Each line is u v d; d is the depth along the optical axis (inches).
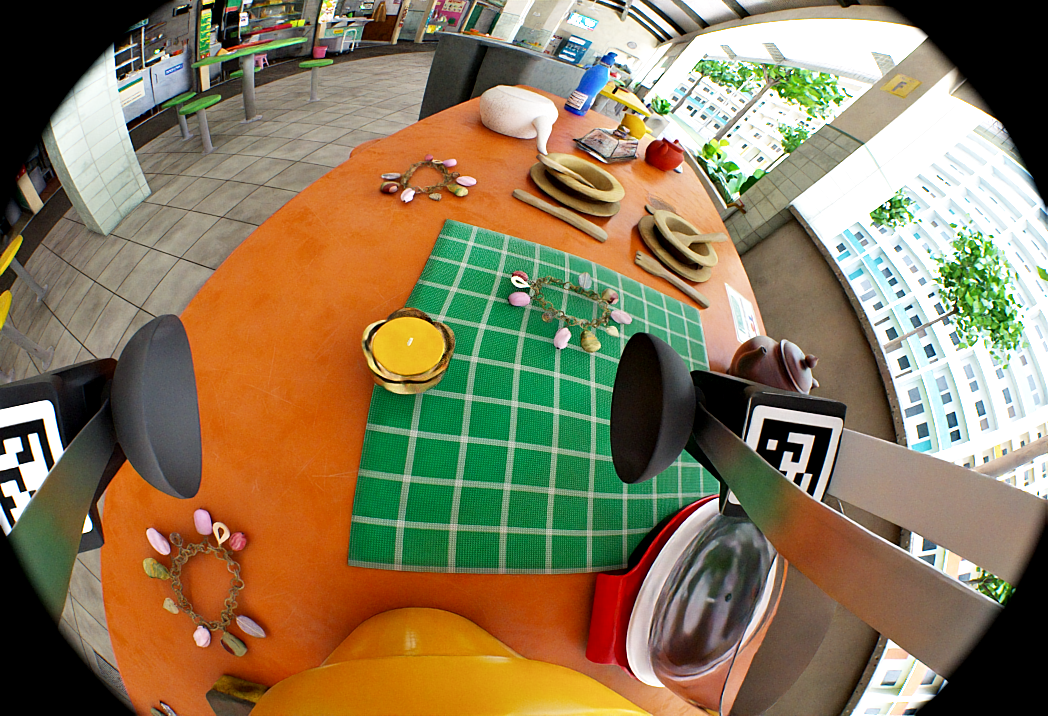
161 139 28.02
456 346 7.97
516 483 7.07
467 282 8.93
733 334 13.90
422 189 9.76
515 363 8.42
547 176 12.81
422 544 5.70
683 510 7.33
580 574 6.58
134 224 22.96
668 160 20.92
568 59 273.59
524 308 9.31
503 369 8.21
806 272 39.23
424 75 91.70
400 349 6.02
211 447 4.62
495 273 9.47
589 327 9.97
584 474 7.79
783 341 9.71
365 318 7.38
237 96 46.67
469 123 14.33
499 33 129.01
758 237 51.18
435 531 5.93
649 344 2.79
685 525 6.63
